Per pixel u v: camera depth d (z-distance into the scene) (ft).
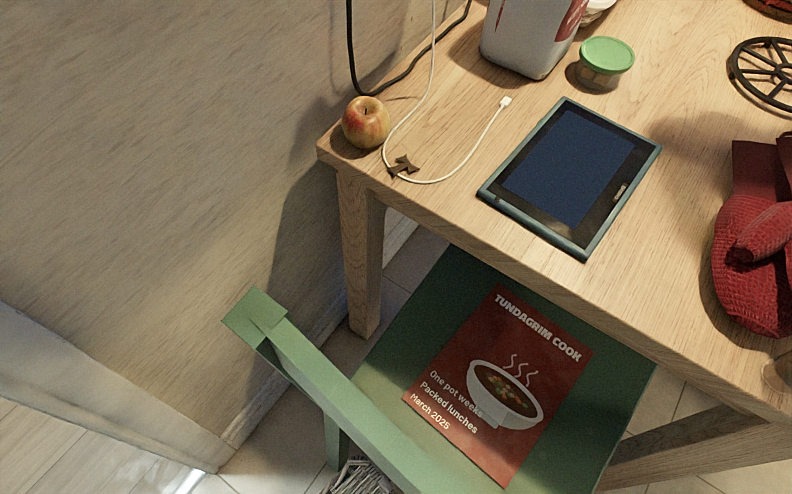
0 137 1.189
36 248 1.434
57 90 1.246
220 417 3.329
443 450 2.488
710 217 2.123
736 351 1.803
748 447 2.066
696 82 2.587
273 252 2.722
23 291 1.473
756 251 1.779
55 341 1.608
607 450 2.515
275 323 1.115
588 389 2.677
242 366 3.191
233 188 2.097
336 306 4.138
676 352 1.796
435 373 2.682
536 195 2.105
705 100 2.515
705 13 2.918
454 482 0.957
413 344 2.778
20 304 1.488
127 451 3.792
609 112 2.445
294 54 1.974
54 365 1.661
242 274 2.555
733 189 2.115
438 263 3.061
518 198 2.095
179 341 2.373
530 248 2.008
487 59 2.605
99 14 1.236
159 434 2.591
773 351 1.808
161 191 1.744
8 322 1.415
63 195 1.418
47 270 1.507
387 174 2.187
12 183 1.273
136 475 3.706
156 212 1.777
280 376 3.825
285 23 1.834
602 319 1.916
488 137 2.327
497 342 2.788
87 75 1.292
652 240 2.049
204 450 3.238
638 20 2.858
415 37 2.822
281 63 1.935
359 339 4.330
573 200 2.097
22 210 1.335
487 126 2.347
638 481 3.008
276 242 2.690
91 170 1.454
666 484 3.799
